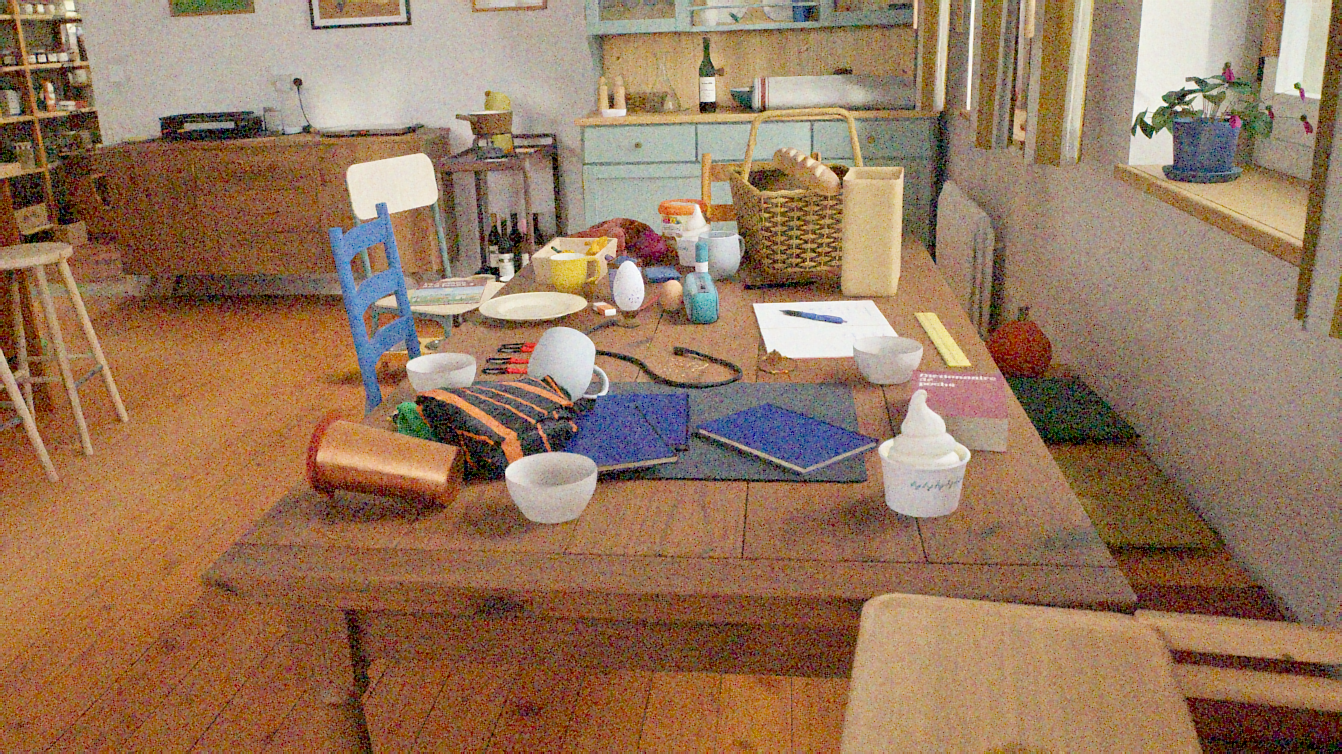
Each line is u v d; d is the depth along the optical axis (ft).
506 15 16.761
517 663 3.950
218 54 17.543
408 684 7.317
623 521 3.860
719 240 7.262
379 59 17.228
